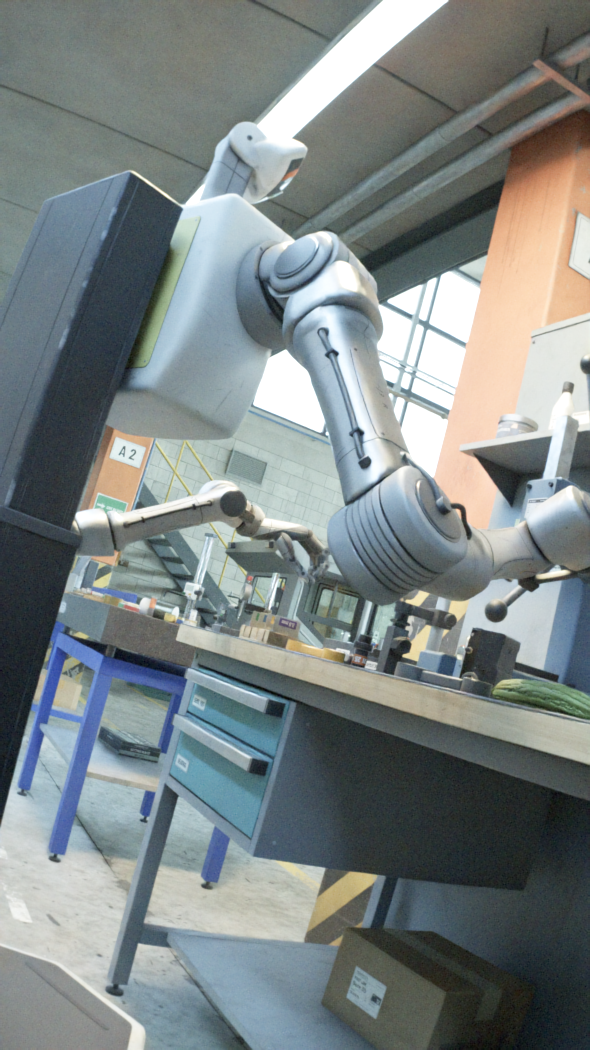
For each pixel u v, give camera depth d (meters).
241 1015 1.420
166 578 12.193
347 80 2.544
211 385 1.031
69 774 2.613
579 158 2.481
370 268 4.129
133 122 3.318
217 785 1.522
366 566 0.761
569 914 1.564
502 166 2.990
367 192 3.213
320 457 13.274
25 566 0.895
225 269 1.002
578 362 2.087
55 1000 1.095
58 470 0.928
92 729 2.635
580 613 1.439
